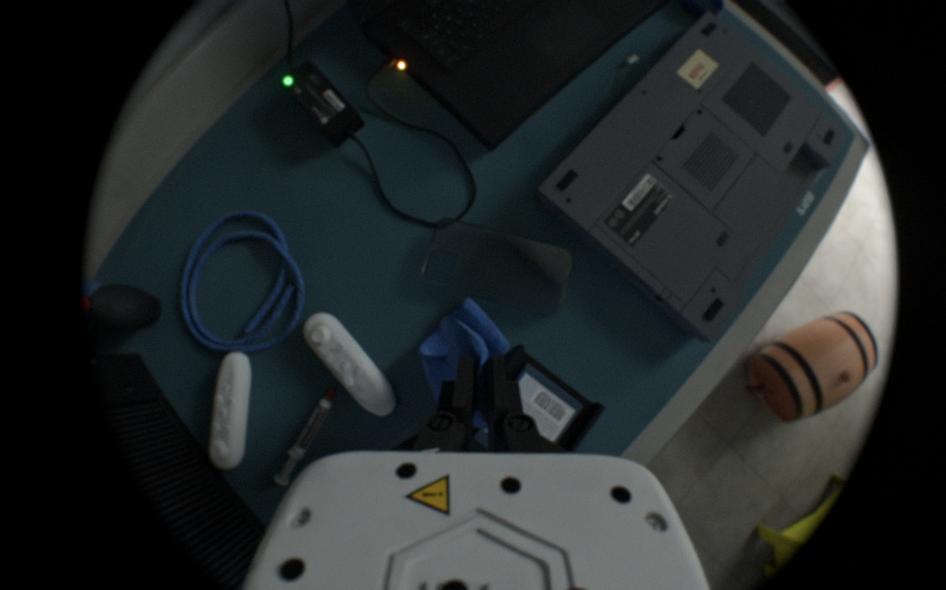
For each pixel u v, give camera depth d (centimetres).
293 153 40.4
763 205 37.3
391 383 37.0
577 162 36.3
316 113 37.8
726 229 35.1
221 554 29.4
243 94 41.7
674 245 35.1
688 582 6.2
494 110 37.9
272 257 38.9
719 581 108.8
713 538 111.2
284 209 39.6
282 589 5.8
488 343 35.3
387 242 38.8
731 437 115.5
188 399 37.1
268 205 39.7
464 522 7.4
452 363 31.2
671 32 41.5
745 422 116.0
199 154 40.8
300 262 38.8
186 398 37.1
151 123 35.8
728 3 42.3
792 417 98.0
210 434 36.6
